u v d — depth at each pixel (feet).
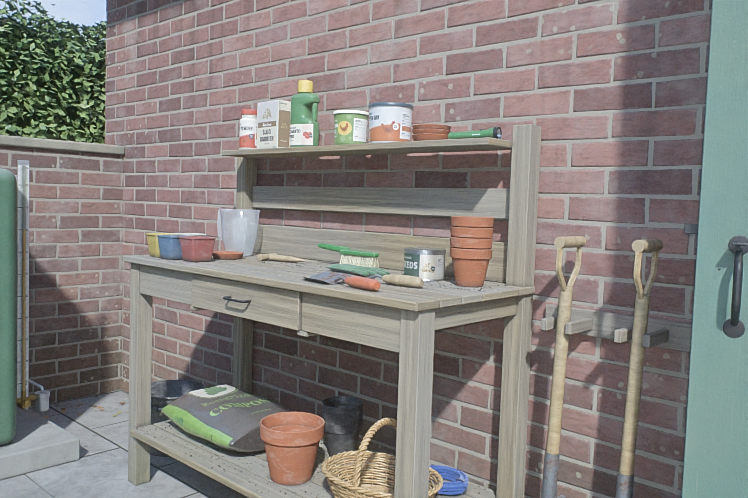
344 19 8.096
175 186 10.768
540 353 6.402
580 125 6.081
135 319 8.103
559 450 6.287
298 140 7.972
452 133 6.467
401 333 5.235
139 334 8.100
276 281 6.132
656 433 5.679
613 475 5.946
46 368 11.172
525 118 6.471
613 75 5.876
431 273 6.458
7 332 8.414
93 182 11.548
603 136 5.937
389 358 7.717
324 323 5.855
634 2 5.734
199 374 10.408
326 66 8.342
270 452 6.625
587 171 6.048
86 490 8.034
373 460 6.699
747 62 4.252
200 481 8.386
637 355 5.327
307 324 6.007
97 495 7.912
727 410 4.376
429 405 5.268
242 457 7.316
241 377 9.268
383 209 7.557
